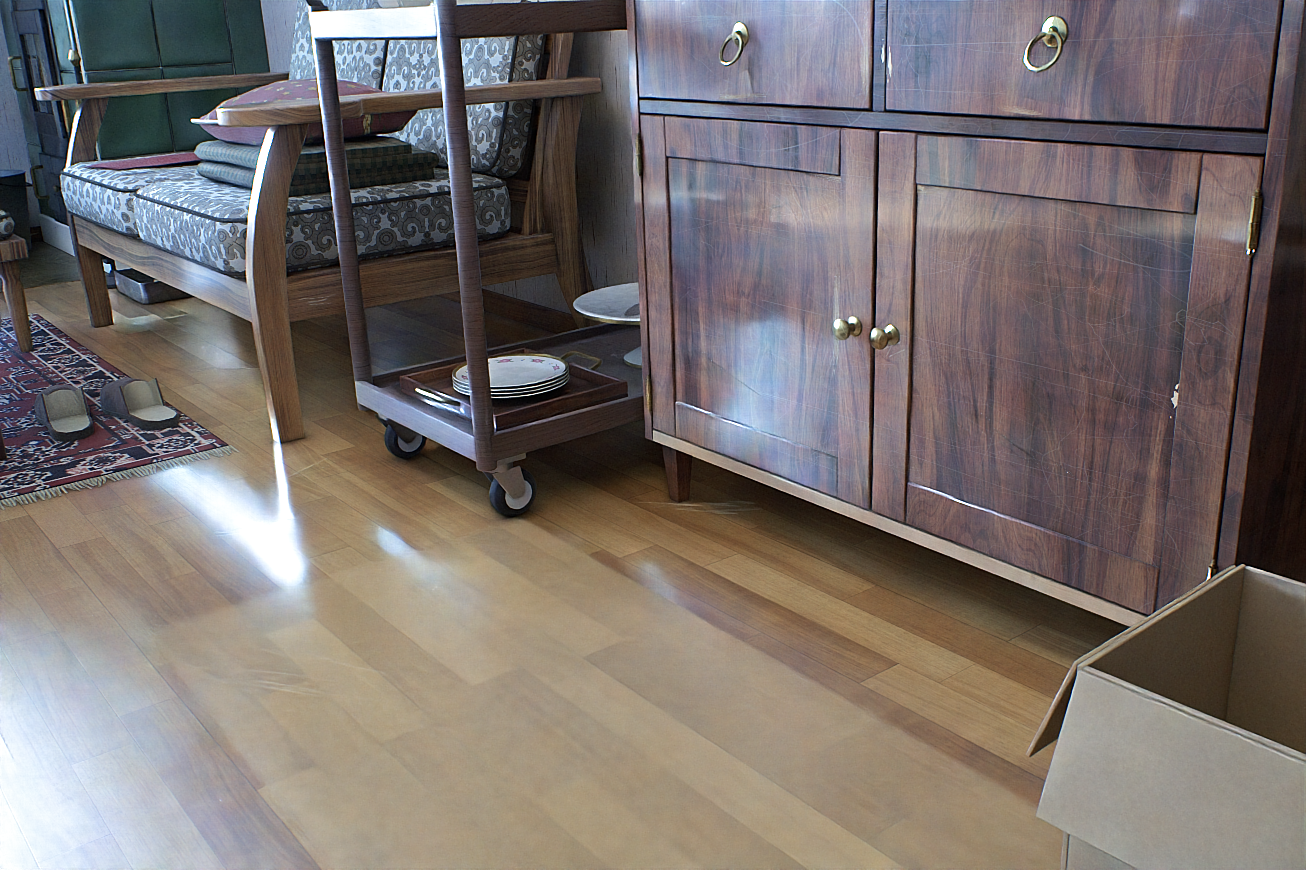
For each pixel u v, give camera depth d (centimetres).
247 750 130.7
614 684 140.5
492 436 178.5
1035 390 130.6
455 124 163.4
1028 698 134.3
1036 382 130.3
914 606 155.5
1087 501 128.7
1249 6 103.8
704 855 111.7
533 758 127.2
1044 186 123.6
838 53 140.8
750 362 166.2
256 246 213.1
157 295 341.1
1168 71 110.7
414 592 164.8
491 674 143.7
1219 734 80.0
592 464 208.2
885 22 134.7
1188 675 99.6
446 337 293.3
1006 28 122.8
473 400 176.2
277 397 221.9
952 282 136.0
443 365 218.2
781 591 160.9
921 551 170.7
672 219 172.3
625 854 112.3
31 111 409.7
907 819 115.5
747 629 151.5
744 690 138.2
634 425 226.6
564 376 203.0
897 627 150.5
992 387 135.0
